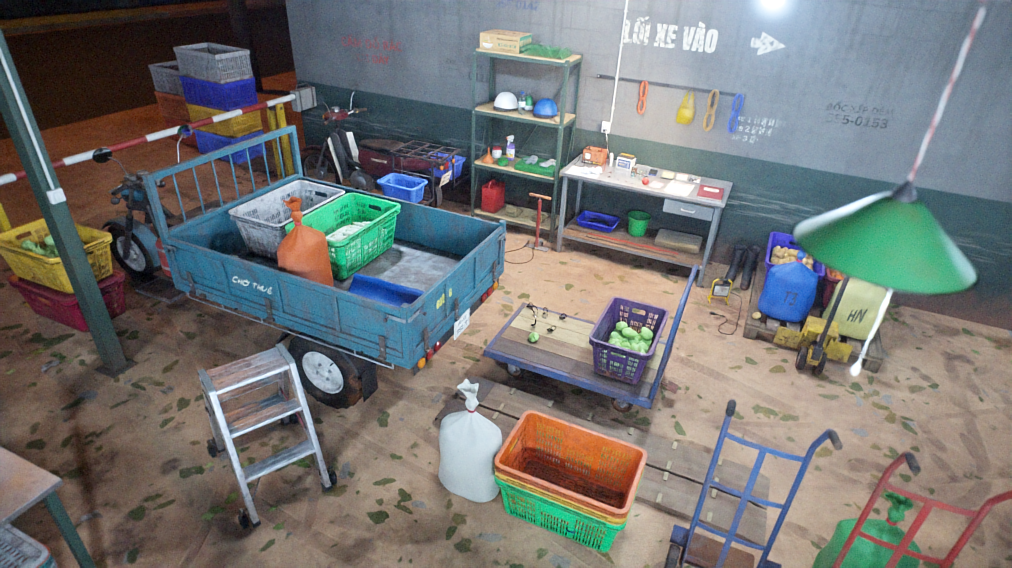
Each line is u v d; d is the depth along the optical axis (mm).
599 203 6133
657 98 5407
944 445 3878
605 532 2944
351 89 6732
